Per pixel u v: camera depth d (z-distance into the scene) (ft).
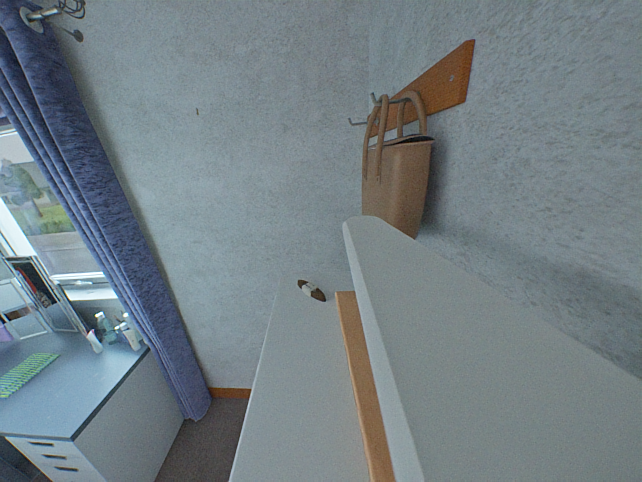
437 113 1.250
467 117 1.021
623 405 0.242
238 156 2.986
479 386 0.280
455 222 1.171
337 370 0.700
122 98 2.864
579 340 0.647
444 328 0.374
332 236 3.289
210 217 3.397
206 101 2.764
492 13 0.845
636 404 0.241
